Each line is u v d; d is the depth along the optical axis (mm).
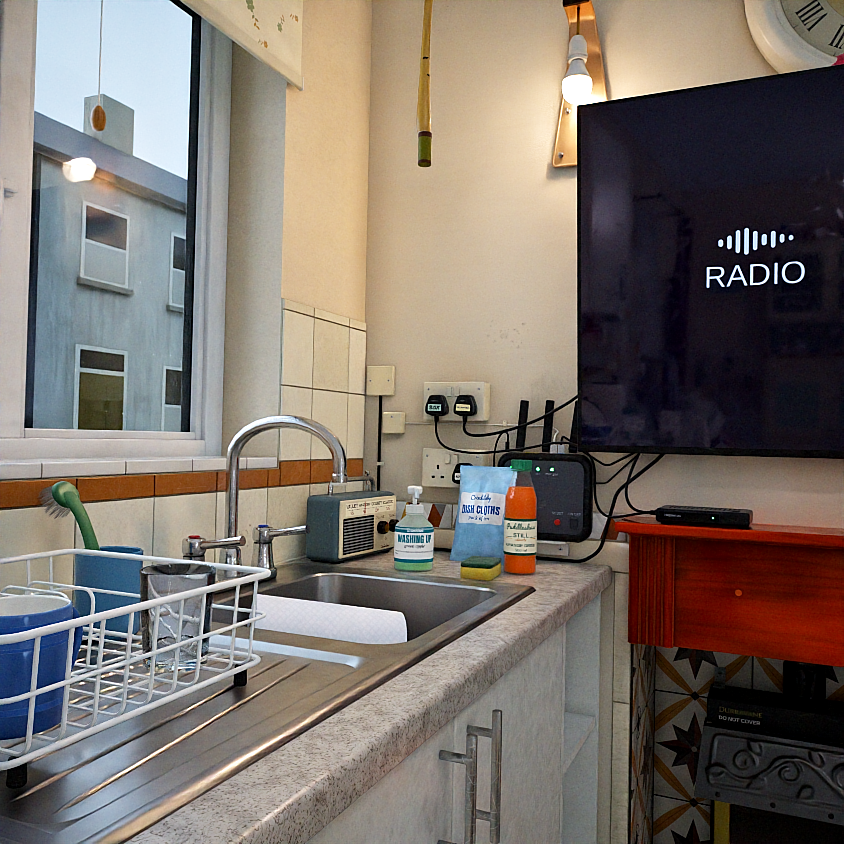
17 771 561
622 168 1514
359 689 776
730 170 1436
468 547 1627
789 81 1388
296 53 1569
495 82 1764
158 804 525
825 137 1371
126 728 685
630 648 1606
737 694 1748
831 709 1662
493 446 1741
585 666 1622
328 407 1717
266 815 526
